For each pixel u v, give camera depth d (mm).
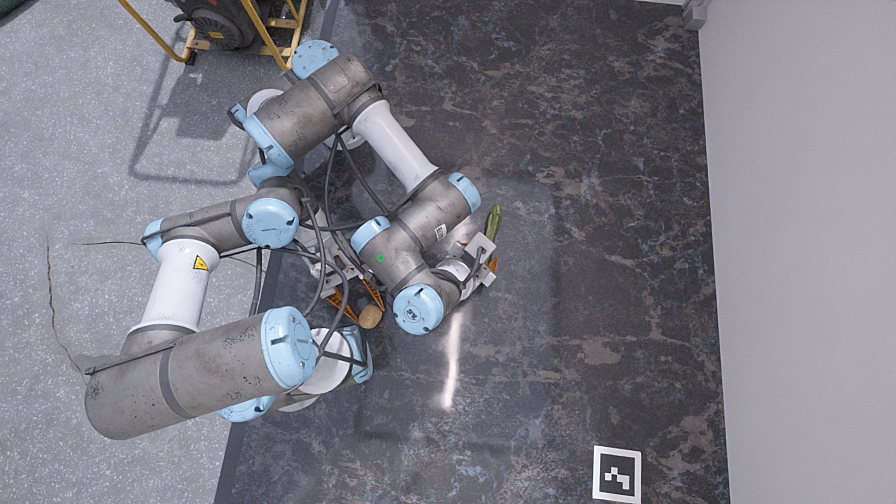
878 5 514
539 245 778
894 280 462
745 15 764
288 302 739
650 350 731
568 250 777
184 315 366
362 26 900
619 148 836
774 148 659
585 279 763
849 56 546
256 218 428
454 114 848
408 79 867
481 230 783
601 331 738
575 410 702
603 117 854
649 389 714
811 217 577
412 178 479
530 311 745
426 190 473
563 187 810
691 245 785
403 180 489
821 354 540
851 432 490
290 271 754
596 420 699
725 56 811
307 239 567
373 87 475
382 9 913
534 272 764
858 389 488
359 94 460
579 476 675
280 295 742
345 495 660
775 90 670
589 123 850
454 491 665
